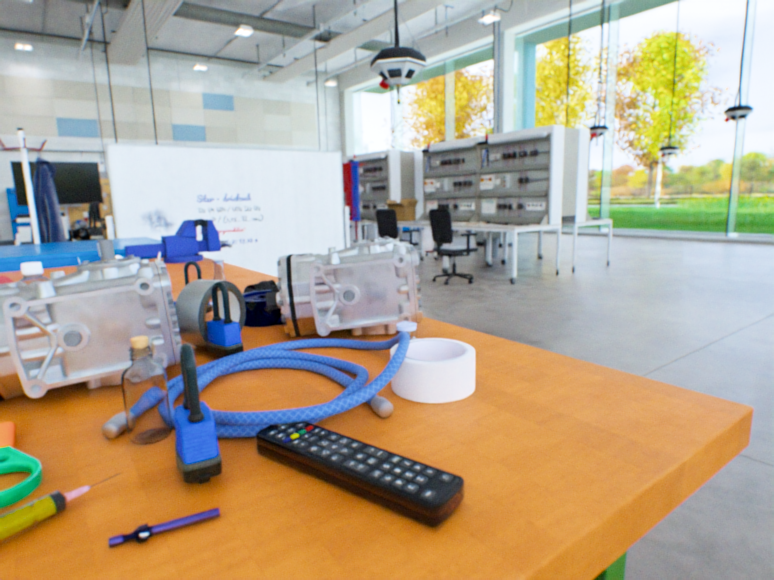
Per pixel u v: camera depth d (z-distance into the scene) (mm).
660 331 4104
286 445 416
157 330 610
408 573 295
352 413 519
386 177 9336
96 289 573
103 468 422
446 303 5418
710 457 446
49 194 3408
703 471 441
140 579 295
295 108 20609
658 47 32534
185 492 384
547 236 13512
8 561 312
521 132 6936
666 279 6495
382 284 778
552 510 350
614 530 350
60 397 583
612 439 448
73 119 16088
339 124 21972
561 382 587
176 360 616
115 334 588
